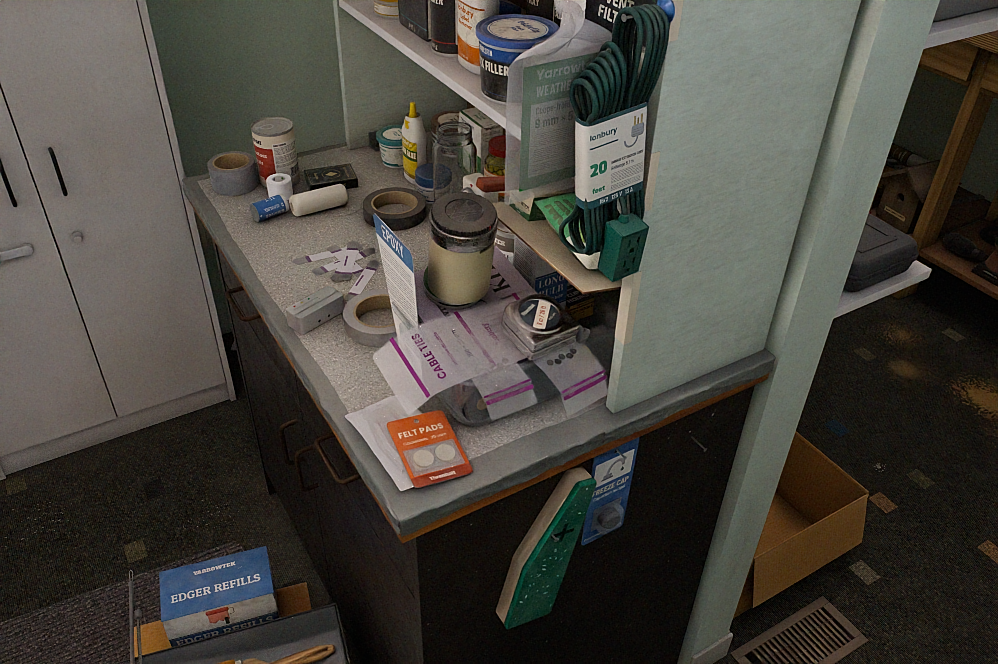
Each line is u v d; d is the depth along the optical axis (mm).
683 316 1104
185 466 2222
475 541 1133
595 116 826
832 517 1878
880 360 2633
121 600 1901
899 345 2694
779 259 1148
